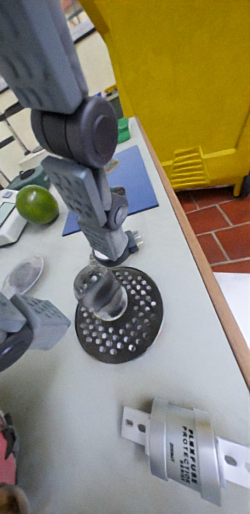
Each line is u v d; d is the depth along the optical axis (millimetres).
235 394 95
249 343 163
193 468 68
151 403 105
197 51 723
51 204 285
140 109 970
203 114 885
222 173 1072
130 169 328
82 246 235
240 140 902
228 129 898
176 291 145
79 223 65
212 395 98
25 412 128
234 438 85
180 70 787
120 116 1494
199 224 1181
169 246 178
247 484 67
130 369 121
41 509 94
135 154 368
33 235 311
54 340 59
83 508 89
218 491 63
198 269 151
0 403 140
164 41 734
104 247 69
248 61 696
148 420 82
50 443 111
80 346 145
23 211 268
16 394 140
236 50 684
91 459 99
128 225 226
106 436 103
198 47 714
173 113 929
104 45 1451
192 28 680
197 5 635
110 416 109
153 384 111
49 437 113
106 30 753
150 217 220
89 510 88
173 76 812
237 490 76
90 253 205
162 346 123
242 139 895
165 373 112
